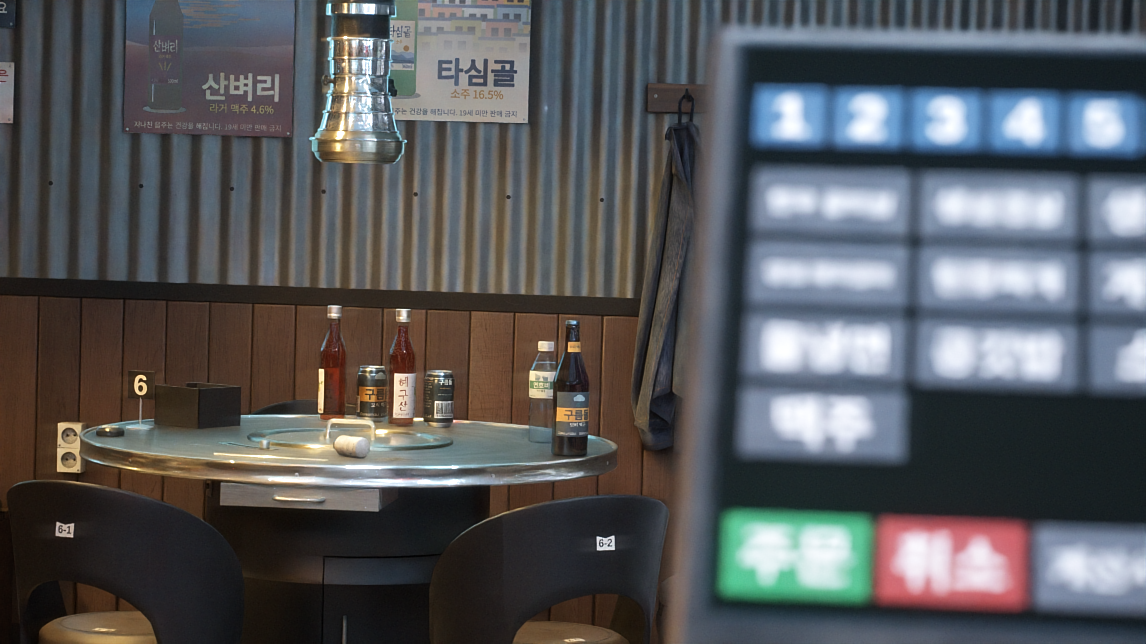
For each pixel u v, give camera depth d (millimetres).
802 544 1011
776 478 1025
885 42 1113
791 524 1015
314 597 5637
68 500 4963
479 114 6978
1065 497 1013
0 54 7109
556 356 6995
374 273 7042
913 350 1046
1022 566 1000
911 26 6877
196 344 7087
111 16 7071
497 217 7005
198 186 7070
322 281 7046
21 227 7120
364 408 6341
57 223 7116
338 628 5636
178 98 7056
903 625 995
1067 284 1054
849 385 1041
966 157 1085
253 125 7039
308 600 5639
